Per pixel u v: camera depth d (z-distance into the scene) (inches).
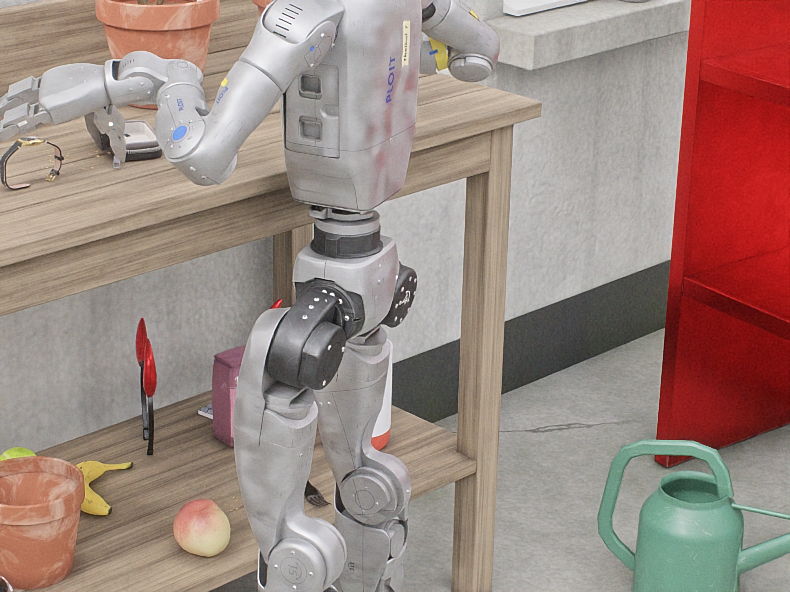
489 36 104.80
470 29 103.55
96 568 108.77
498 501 139.26
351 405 107.97
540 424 151.28
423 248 144.67
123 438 124.06
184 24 108.82
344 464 109.65
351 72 93.04
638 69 157.11
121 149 96.50
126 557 109.99
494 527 125.46
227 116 89.41
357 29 92.37
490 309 118.79
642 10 146.90
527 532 135.10
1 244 90.55
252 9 124.62
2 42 111.88
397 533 111.54
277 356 97.27
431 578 128.93
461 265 148.35
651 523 123.73
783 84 127.62
